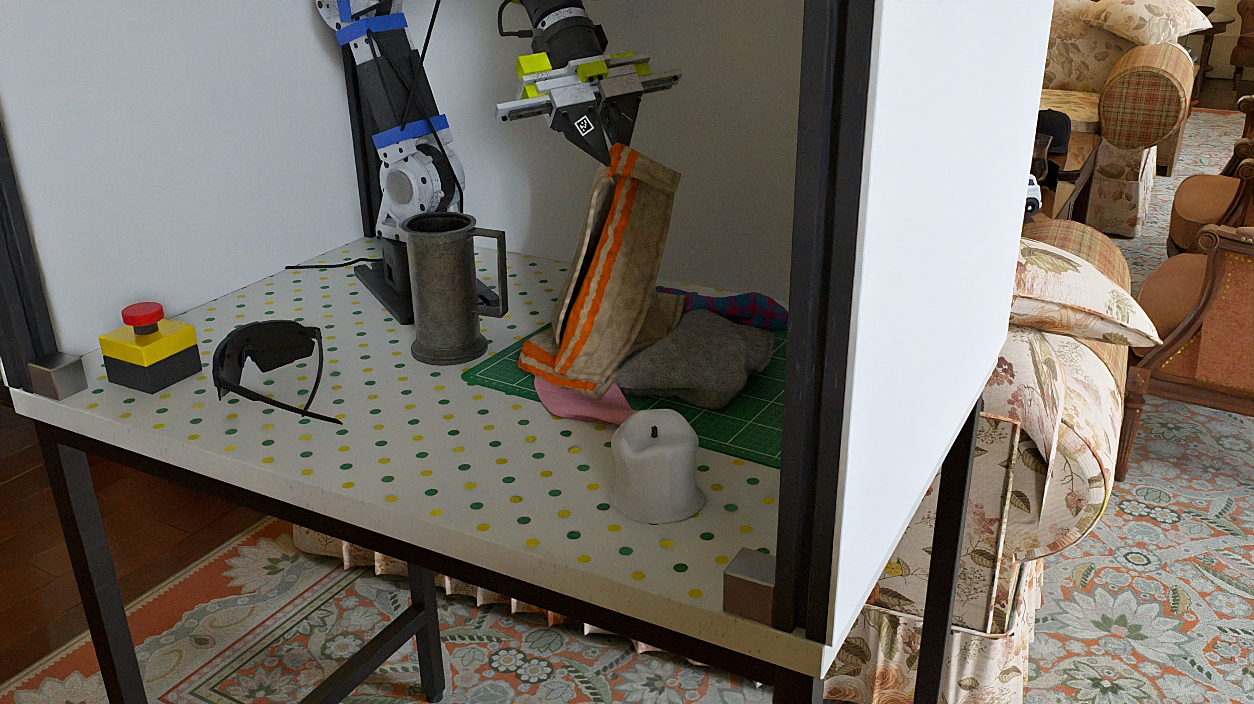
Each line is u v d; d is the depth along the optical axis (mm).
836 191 637
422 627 1862
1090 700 1942
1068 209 3366
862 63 602
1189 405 2971
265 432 1061
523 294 1389
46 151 1147
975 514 1683
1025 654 1916
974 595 1754
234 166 1371
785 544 750
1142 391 2494
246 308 1355
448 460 1008
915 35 652
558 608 896
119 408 1111
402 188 1307
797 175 645
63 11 1135
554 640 2106
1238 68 6557
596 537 891
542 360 1146
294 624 2158
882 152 636
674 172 1100
